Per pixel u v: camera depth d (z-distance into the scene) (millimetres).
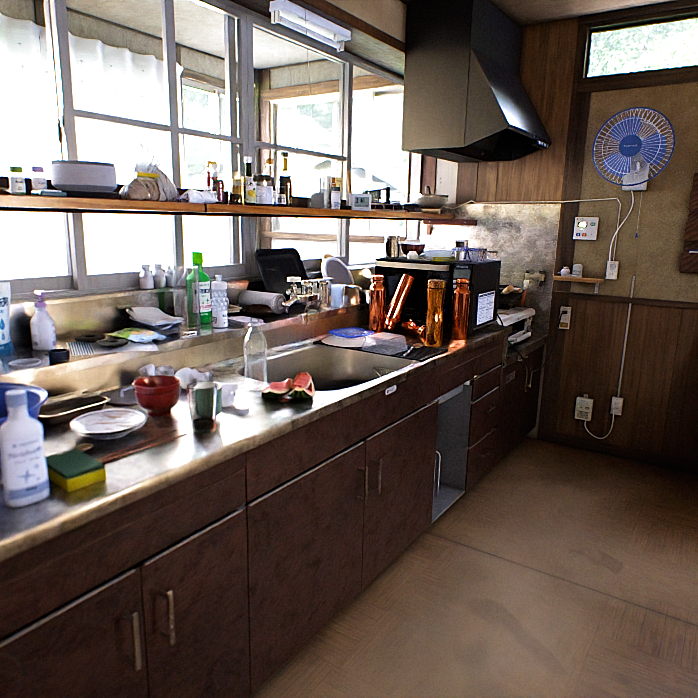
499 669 1802
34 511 1020
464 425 2726
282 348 2330
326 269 2958
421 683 1741
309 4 2352
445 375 2386
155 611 1252
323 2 2419
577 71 3234
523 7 3059
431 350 2332
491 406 2892
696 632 1985
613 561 2393
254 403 1636
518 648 1893
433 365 2197
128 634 1200
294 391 1628
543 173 3434
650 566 2364
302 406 1619
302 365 2367
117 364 1734
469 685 1738
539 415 3700
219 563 1401
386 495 2094
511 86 3153
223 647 1458
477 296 2688
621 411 3411
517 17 3210
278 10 2318
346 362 2551
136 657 1180
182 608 1319
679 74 2971
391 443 2068
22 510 1022
